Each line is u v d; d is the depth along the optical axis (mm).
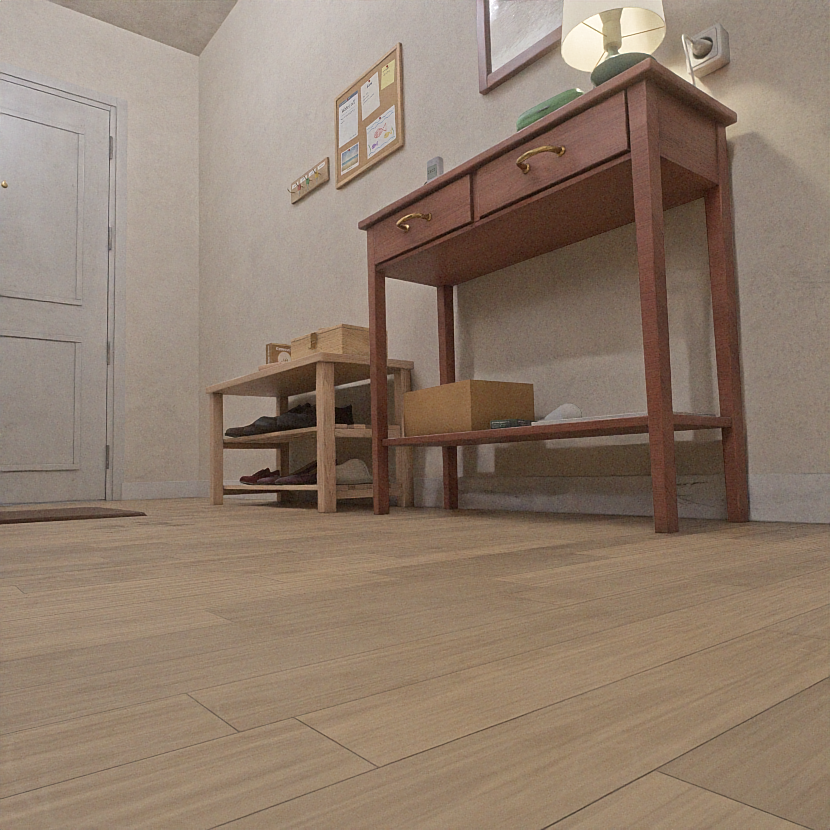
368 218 1772
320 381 1904
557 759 257
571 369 1621
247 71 3237
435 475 2019
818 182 1193
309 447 2642
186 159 3703
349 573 742
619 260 1521
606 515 1499
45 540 1245
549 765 252
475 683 350
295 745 277
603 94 1186
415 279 1858
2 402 3065
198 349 3660
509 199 1376
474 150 1921
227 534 1271
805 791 227
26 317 3154
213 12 3436
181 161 3684
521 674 363
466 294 1931
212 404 2556
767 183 1264
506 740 276
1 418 3058
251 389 2487
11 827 217
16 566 878
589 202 1347
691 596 564
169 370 3552
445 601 570
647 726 287
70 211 3311
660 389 1095
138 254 3500
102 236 3395
